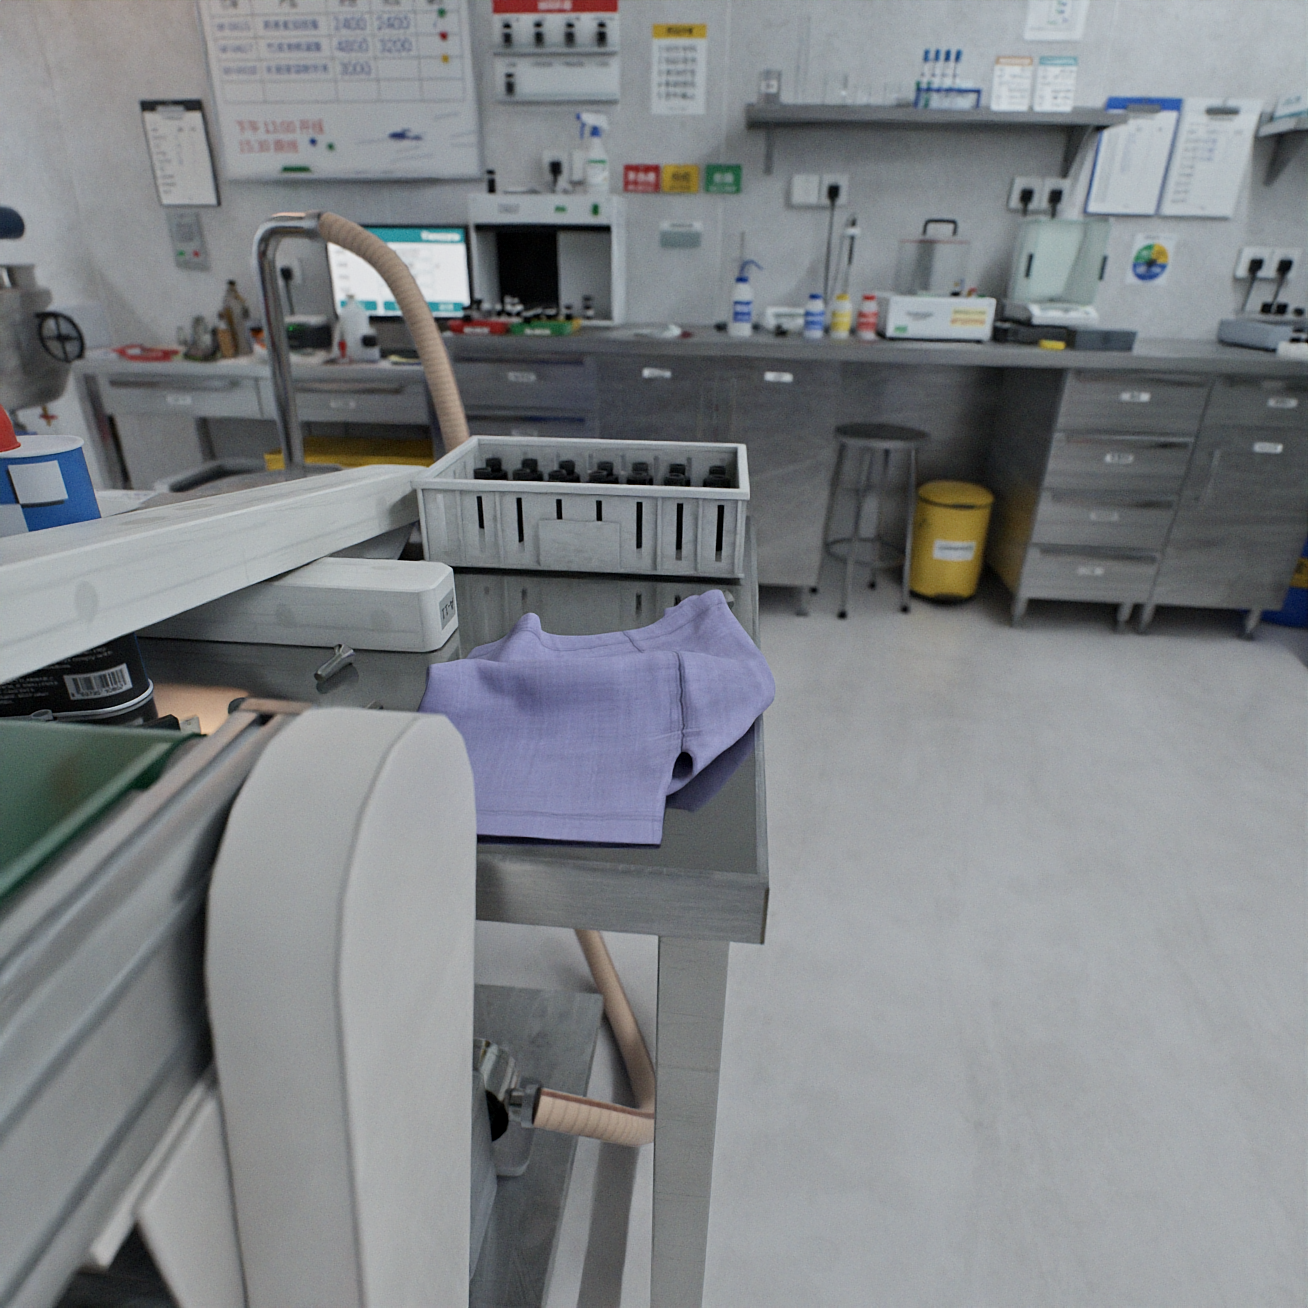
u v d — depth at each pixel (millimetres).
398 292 1106
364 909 263
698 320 2894
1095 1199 1035
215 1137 266
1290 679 2362
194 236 2923
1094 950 1417
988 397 2852
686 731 486
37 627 374
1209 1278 952
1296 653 2523
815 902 1516
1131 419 2313
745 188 2702
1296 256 2600
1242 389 2250
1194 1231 1000
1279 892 1553
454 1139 375
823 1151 1090
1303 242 2610
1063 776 1898
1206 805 1803
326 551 644
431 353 1125
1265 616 2733
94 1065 218
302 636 609
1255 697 2259
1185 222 2620
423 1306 342
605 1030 1258
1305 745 2035
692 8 2501
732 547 737
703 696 509
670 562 748
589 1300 928
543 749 487
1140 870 1606
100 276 3019
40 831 258
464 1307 406
